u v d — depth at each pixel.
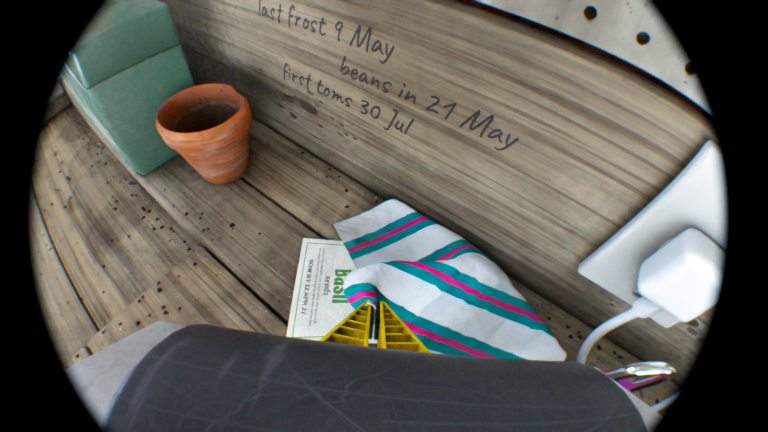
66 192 0.289
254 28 0.237
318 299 0.212
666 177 0.125
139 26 0.198
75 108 0.380
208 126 0.268
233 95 0.249
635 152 0.128
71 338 0.203
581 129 0.139
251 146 0.304
